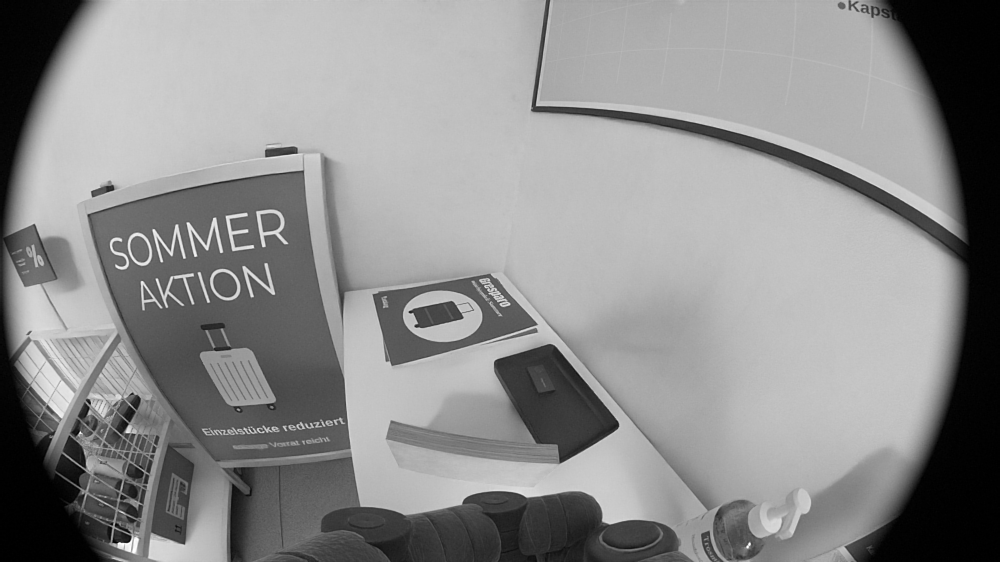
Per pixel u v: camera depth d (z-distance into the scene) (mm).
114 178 216
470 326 508
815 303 147
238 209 373
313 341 528
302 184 417
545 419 363
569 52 408
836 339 122
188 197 313
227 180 340
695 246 284
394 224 585
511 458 221
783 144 156
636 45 284
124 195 224
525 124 584
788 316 176
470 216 655
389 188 539
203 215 340
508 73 502
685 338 305
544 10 437
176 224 313
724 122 212
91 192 173
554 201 543
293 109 375
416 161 533
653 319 355
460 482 273
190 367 395
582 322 505
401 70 422
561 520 57
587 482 277
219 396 449
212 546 302
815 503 91
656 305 349
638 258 373
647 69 283
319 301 506
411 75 435
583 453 317
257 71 305
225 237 375
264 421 528
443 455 225
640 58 286
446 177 579
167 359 358
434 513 55
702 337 280
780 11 97
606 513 236
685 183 283
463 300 578
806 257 156
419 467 263
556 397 400
